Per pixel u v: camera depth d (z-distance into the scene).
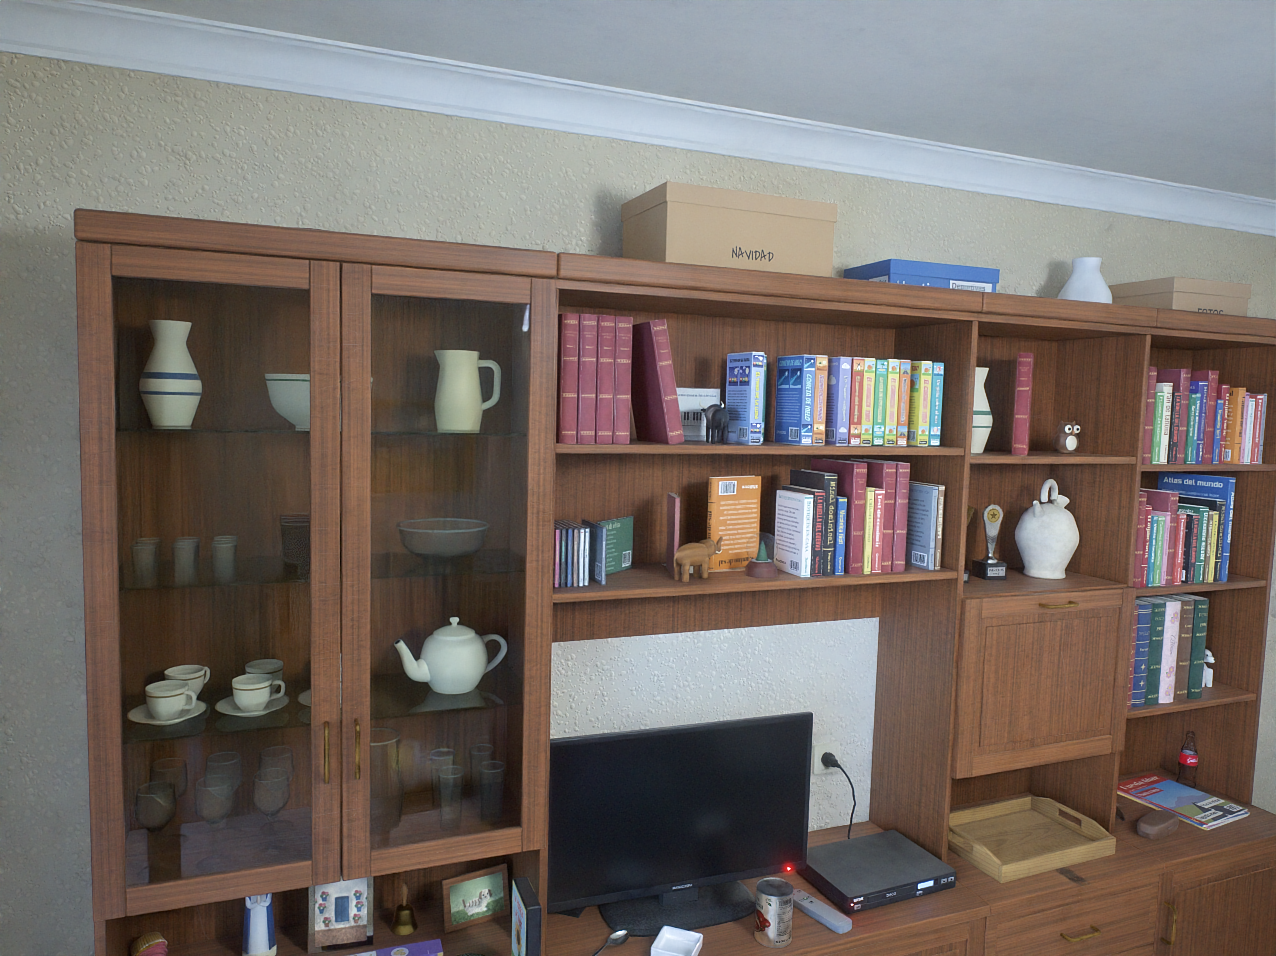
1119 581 2.427
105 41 1.665
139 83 1.707
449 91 1.903
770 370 2.264
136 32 1.670
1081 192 2.589
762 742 2.078
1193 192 2.689
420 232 1.926
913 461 2.329
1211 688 2.690
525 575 1.754
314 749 1.627
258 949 1.811
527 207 2.007
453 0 1.561
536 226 2.019
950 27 1.616
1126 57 1.727
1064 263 2.611
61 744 1.755
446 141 1.929
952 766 2.217
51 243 1.677
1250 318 2.459
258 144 1.793
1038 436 2.618
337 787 1.648
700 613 2.250
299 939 1.889
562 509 2.090
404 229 1.913
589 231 2.066
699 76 1.892
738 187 2.198
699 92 1.989
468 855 1.754
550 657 1.803
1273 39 1.624
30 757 1.737
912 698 2.338
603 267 1.750
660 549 2.193
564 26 1.658
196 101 1.746
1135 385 2.377
